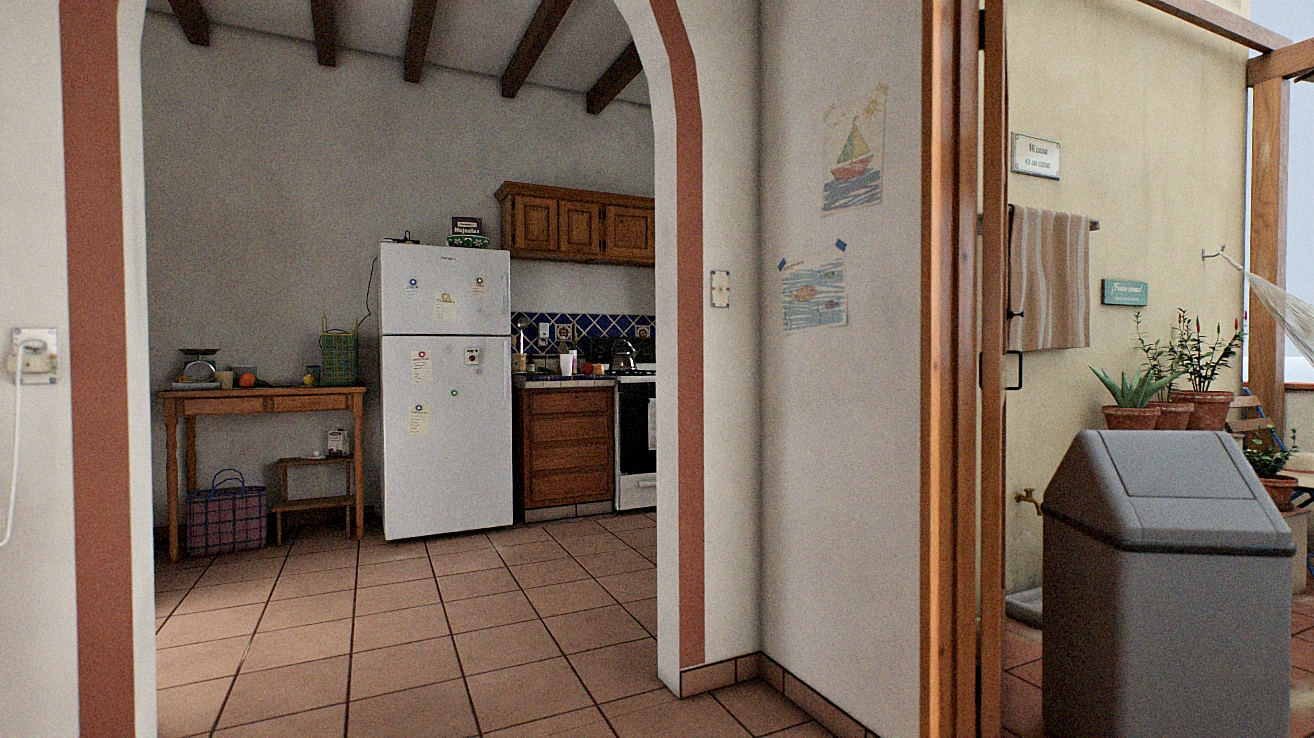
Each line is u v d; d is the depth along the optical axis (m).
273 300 3.781
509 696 1.909
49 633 1.258
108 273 1.286
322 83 3.875
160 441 3.555
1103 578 1.458
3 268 1.218
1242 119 3.314
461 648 2.227
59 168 1.251
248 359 3.731
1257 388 3.283
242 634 2.357
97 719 1.292
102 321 1.283
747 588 1.993
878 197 1.533
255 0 3.405
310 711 1.838
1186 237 3.097
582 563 3.131
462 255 3.554
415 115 4.112
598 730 1.733
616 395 4.087
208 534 3.287
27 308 1.234
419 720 1.788
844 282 1.647
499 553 3.304
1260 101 3.257
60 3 1.247
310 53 3.844
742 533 1.981
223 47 3.652
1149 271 2.961
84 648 1.281
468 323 3.576
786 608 1.895
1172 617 1.381
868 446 1.580
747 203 1.967
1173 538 1.377
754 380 1.990
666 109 1.895
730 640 1.968
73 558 1.271
